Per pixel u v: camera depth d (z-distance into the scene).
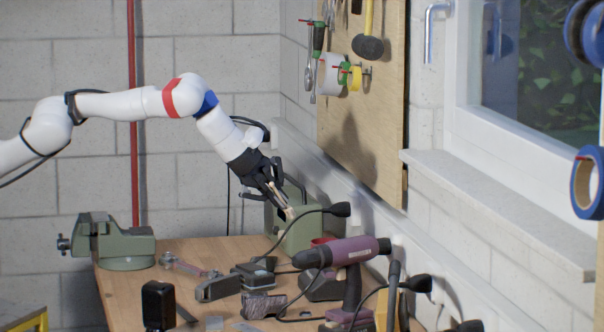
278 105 4.728
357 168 3.575
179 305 3.272
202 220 4.748
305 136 4.314
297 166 4.271
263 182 3.021
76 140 4.598
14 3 4.468
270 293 3.425
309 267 2.950
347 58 3.623
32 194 4.600
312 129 4.244
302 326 3.169
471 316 2.712
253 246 3.869
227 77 4.670
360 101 3.517
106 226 3.595
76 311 4.711
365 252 3.024
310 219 3.716
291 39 4.494
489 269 2.728
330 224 4.059
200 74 4.648
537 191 2.625
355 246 3.010
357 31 3.517
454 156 3.103
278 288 3.467
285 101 4.632
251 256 3.765
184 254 3.783
